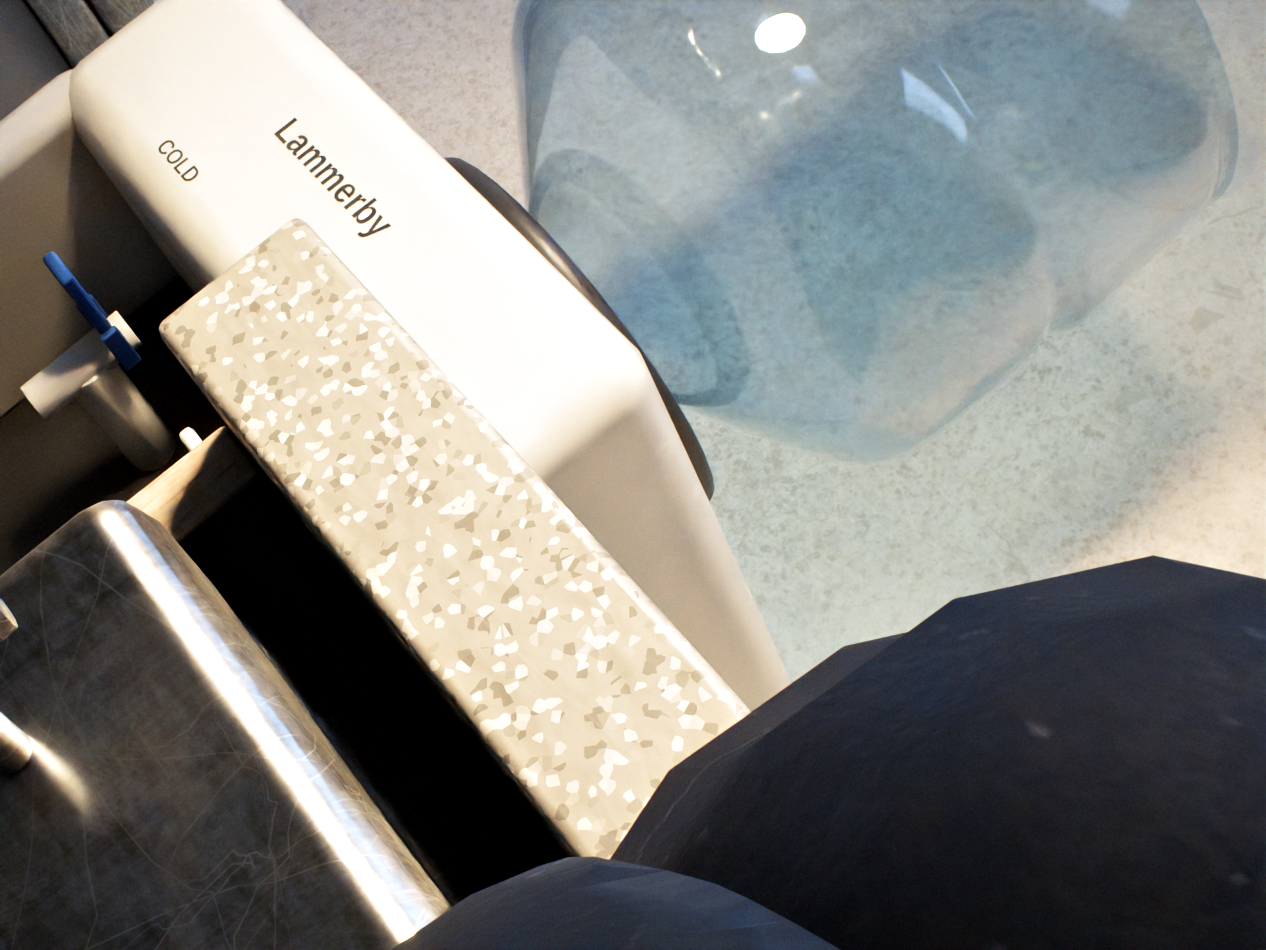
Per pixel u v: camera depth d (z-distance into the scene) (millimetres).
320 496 454
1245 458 1048
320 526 451
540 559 428
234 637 454
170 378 997
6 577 476
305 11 1426
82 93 929
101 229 983
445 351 792
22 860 439
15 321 991
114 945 422
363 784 494
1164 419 1074
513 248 807
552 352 775
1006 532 1078
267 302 484
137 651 452
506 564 430
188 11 925
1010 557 1071
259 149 872
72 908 429
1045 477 1083
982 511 1088
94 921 426
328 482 455
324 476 456
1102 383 1096
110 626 458
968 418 1115
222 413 477
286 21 907
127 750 442
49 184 952
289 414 467
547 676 416
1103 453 1078
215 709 439
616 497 799
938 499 1100
